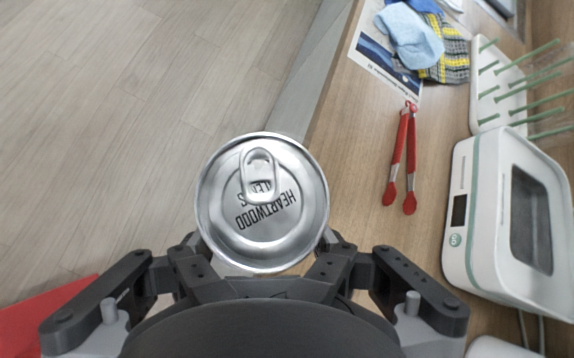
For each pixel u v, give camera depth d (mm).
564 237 406
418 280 95
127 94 1164
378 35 474
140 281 115
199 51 1330
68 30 1124
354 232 366
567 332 438
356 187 382
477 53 561
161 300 1037
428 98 484
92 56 1139
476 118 497
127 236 1047
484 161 392
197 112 1261
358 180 386
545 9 746
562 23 682
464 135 503
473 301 421
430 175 441
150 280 116
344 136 393
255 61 1427
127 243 1041
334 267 99
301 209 152
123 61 1186
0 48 1017
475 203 381
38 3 1104
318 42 889
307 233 150
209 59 1339
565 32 664
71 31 1128
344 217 365
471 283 357
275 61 1469
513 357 347
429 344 73
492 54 619
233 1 1469
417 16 505
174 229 1119
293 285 83
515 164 399
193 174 1196
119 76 1166
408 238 396
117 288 90
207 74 1318
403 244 390
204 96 1289
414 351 73
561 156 550
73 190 1007
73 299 80
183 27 1328
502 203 363
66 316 70
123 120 1136
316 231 151
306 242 150
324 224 149
